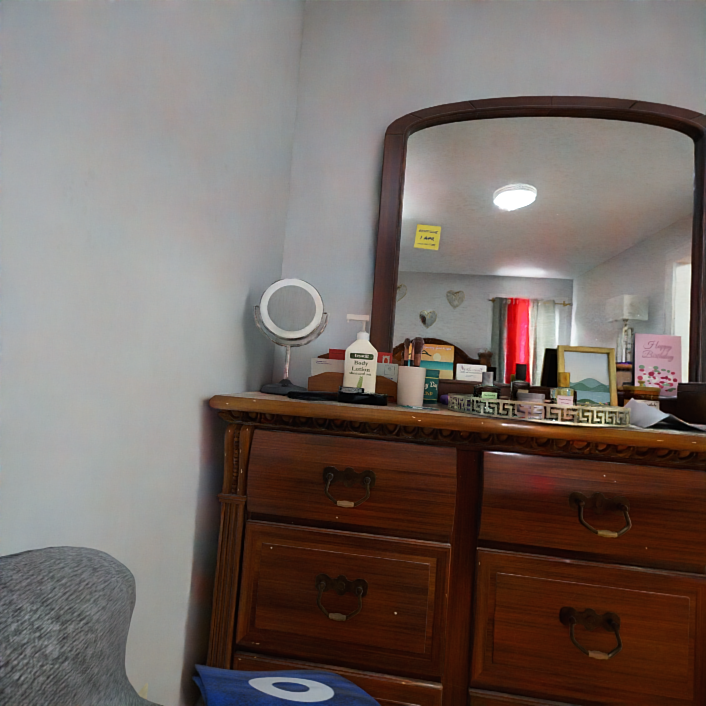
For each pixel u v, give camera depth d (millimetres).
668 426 912
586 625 762
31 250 442
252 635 833
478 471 821
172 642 806
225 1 838
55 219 469
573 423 754
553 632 770
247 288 1067
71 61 476
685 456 750
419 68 1352
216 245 874
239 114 943
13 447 437
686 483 756
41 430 470
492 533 790
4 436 426
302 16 1389
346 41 1386
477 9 1343
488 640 785
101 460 572
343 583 815
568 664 763
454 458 806
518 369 1049
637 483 763
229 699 351
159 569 740
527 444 782
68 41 470
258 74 1039
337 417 806
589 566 770
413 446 824
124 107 568
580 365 1134
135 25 578
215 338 901
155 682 754
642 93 1267
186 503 823
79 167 498
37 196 444
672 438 737
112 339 577
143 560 689
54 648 204
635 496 757
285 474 830
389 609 805
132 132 588
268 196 1178
